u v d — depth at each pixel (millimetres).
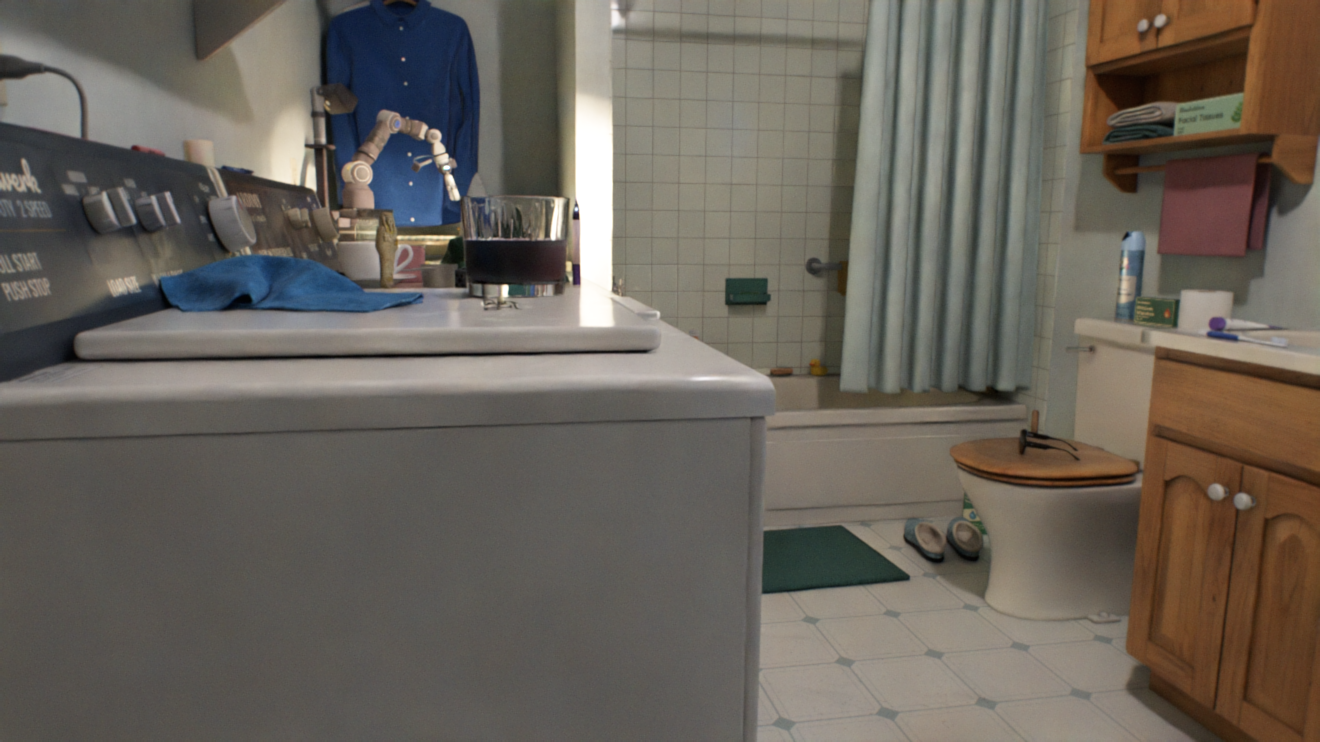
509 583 612
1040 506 2225
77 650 565
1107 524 2270
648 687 644
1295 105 2039
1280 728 1566
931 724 1848
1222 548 1682
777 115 3588
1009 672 2069
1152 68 2470
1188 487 1766
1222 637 1690
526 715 630
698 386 618
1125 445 2411
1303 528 1519
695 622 643
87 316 687
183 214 988
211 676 584
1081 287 2903
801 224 3678
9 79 976
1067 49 2936
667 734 653
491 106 3382
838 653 2153
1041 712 1899
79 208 733
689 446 621
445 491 594
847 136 3657
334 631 594
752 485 636
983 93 3010
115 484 554
